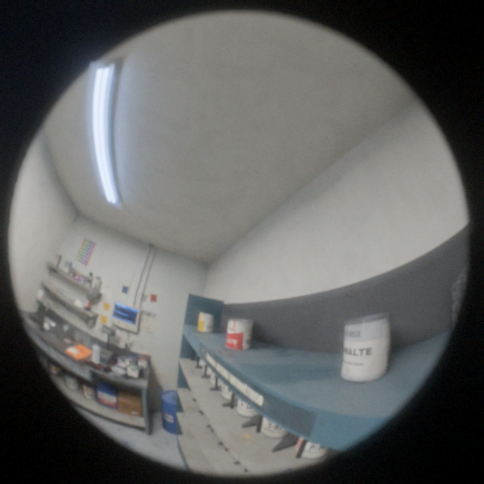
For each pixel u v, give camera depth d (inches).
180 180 32.41
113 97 8.83
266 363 11.92
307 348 15.85
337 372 6.48
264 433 5.46
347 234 17.81
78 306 29.30
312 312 18.30
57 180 19.33
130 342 42.39
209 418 8.53
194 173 30.50
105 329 34.46
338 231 19.57
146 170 28.73
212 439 7.17
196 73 10.18
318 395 4.14
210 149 24.79
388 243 11.08
